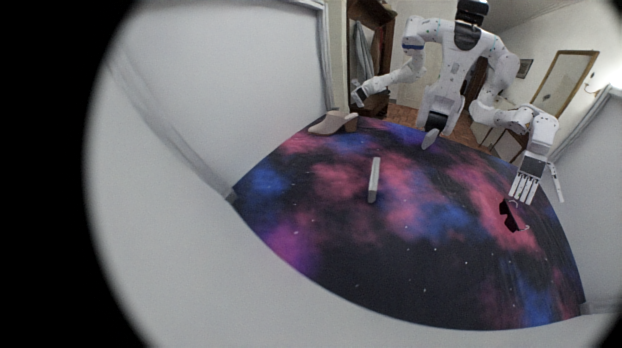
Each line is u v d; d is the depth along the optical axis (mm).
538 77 805
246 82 261
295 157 438
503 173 445
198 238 60
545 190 357
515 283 150
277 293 87
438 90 501
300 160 428
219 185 249
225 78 197
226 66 184
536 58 763
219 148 247
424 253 240
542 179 389
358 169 415
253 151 373
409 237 268
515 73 279
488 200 341
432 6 1317
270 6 184
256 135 367
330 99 671
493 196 353
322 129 529
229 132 267
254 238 200
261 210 276
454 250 239
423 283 193
